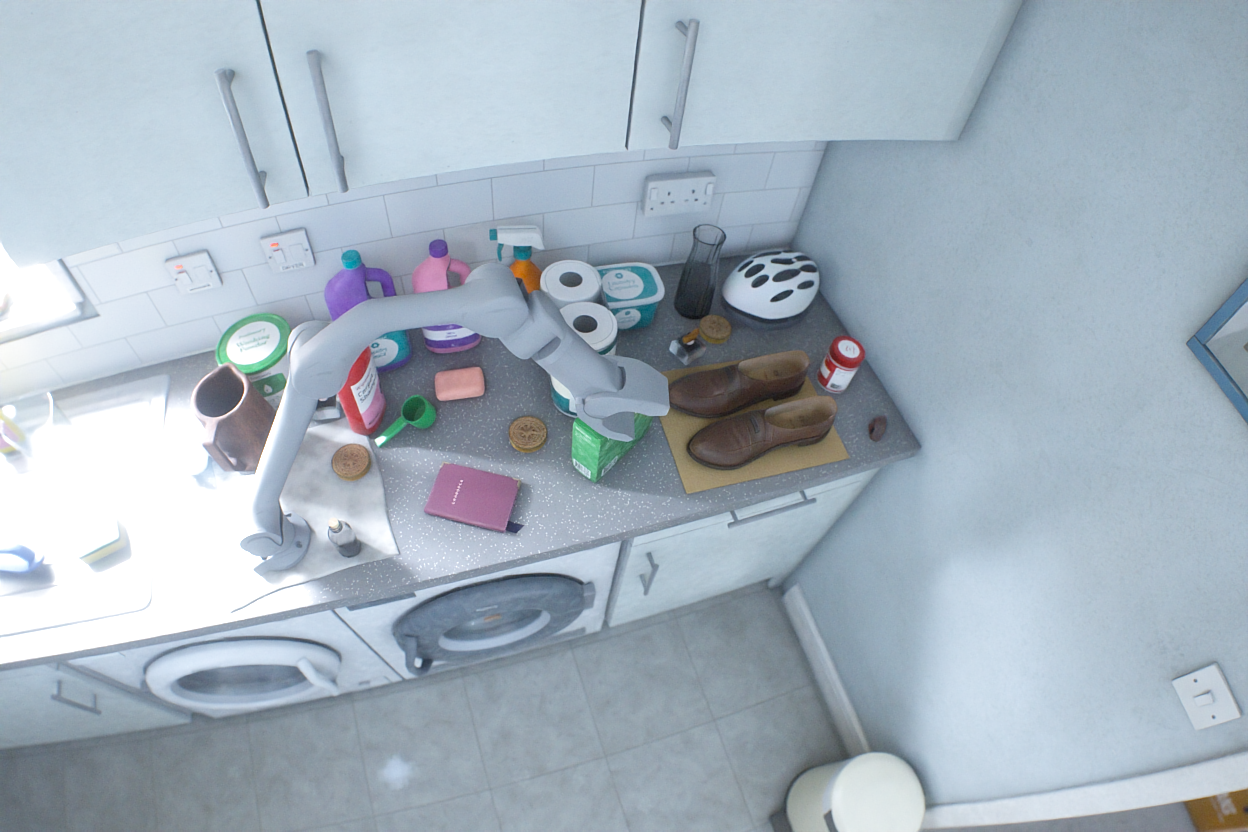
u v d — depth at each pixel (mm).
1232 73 480
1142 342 698
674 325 1325
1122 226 687
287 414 724
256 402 949
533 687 1724
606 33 633
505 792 1547
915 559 1285
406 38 568
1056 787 932
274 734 1550
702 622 1882
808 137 841
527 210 1190
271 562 925
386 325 675
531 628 1483
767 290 1265
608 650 1808
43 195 529
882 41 730
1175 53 538
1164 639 713
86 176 538
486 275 719
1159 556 715
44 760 1360
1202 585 649
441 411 1148
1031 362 898
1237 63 470
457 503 1031
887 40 731
